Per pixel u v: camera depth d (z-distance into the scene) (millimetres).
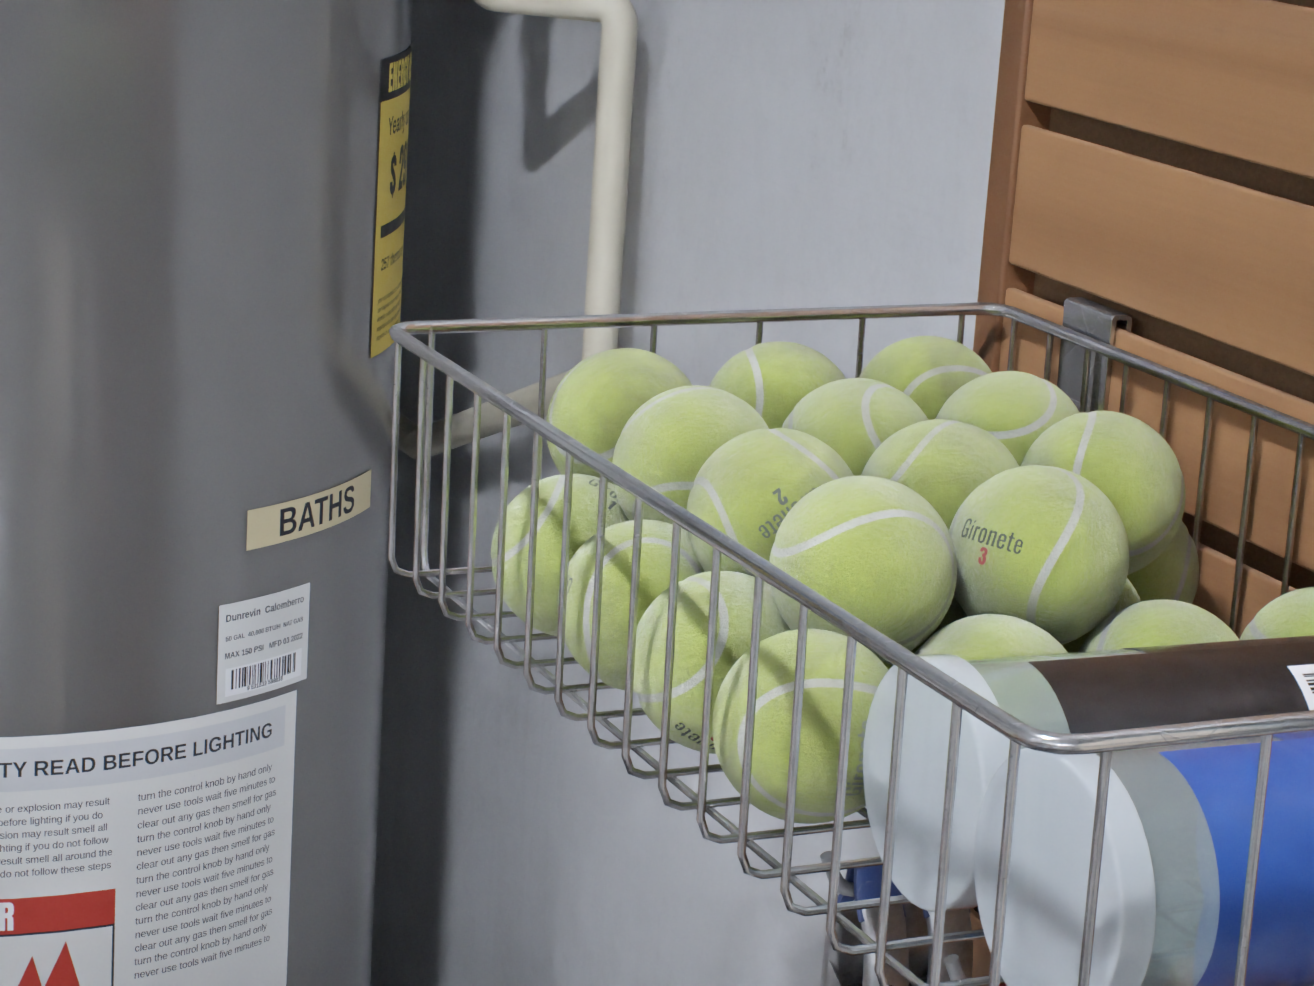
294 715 1786
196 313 1662
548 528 1170
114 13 1591
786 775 985
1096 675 946
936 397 1260
